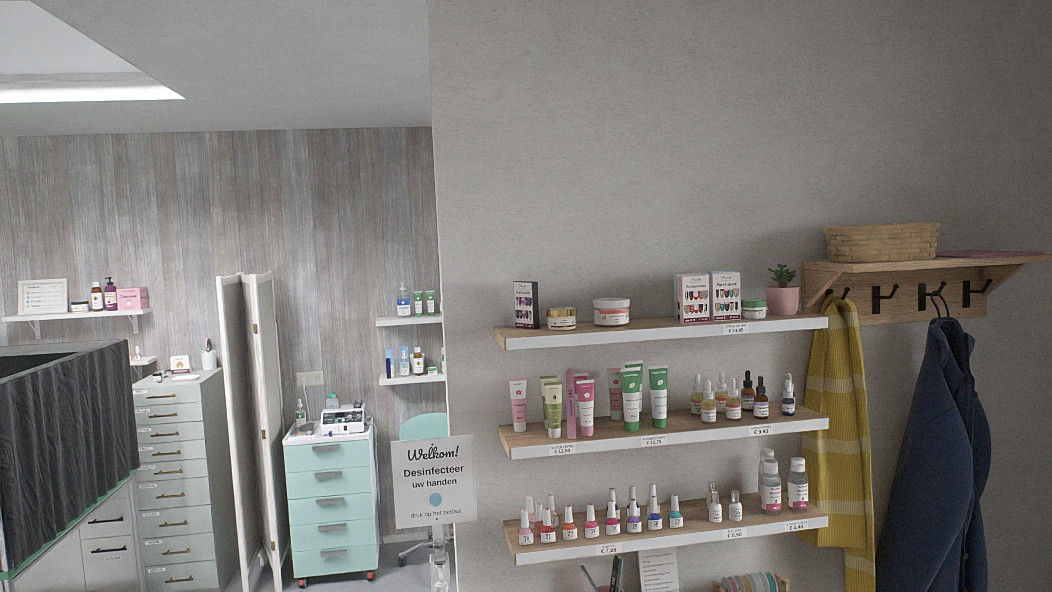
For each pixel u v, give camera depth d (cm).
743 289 179.7
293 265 401.1
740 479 183.8
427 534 415.4
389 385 415.4
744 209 178.1
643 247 174.5
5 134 364.0
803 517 167.2
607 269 173.4
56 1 176.6
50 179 376.3
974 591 179.2
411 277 412.6
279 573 362.6
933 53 183.6
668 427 163.4
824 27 177.9
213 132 388.4
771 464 168.3
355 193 403.6
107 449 292.2
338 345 408.7
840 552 190.5
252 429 390.8
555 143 168.8
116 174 381.7
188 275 392.0
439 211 165.5
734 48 174.4
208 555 357.7
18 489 224.7
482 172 166.5
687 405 179.7
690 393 179.6
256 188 394.5
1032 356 196.0
